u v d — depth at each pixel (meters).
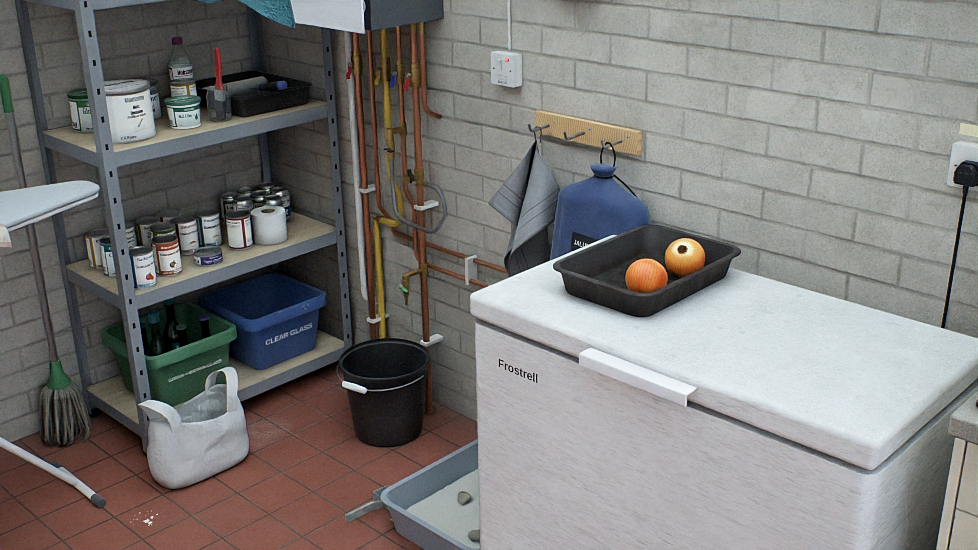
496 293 2.251
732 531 1.937
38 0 2.940
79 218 3.364
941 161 2.166
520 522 2.356
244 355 3.616
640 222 2.615
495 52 2.896
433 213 3.316
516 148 2.990
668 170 2.648
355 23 2.853
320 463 3.241
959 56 2.083
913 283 2.282
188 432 3.075
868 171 2.282
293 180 3.797
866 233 2.326
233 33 3.594
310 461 3.252
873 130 2.249
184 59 3.355
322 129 3.593
